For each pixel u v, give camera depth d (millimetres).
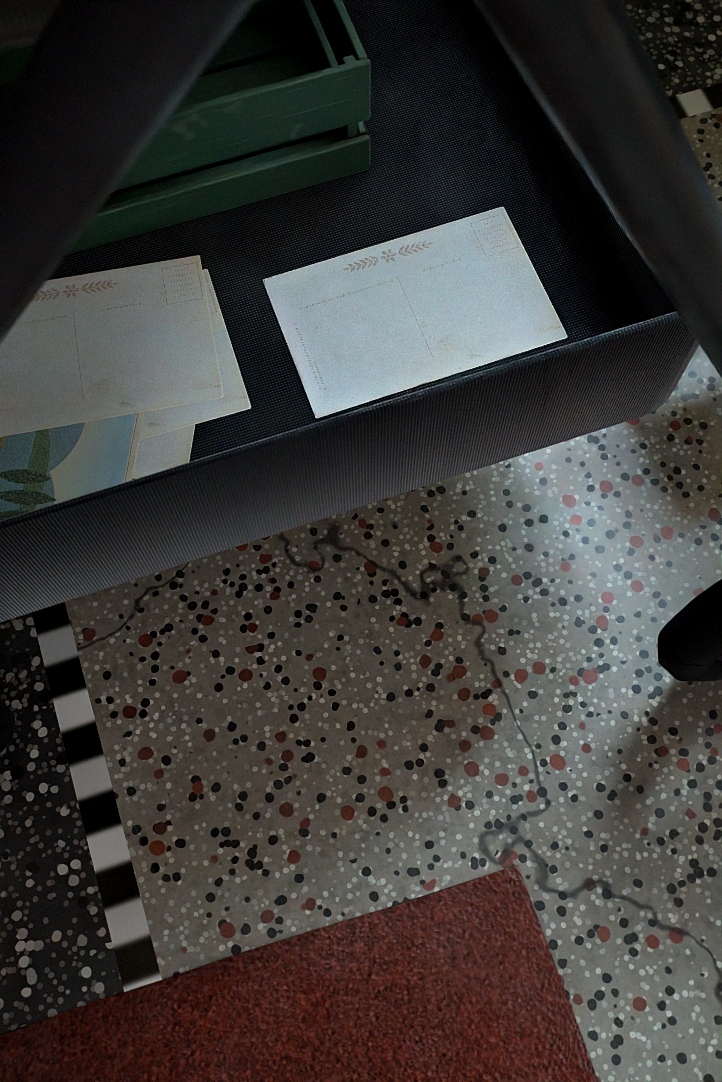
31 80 193
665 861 626
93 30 181
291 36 622
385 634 676
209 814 637
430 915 610
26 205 206
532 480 713
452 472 518
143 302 562
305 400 542
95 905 619
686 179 259
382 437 455
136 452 531
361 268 569
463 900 613
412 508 707
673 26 853
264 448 428
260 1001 591
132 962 608
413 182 590
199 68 192
